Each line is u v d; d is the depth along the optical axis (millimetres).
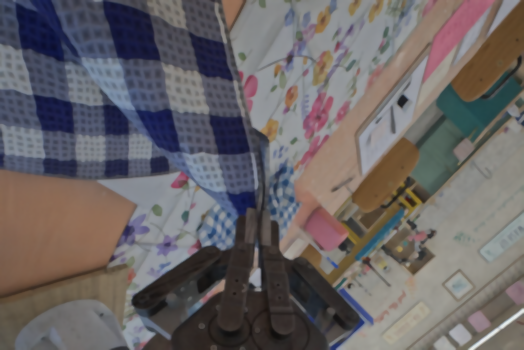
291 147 478
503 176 4665
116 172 237
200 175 175
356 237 3576
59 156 192
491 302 5374
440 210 5089
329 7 298
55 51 149
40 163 189
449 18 519
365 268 5785
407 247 5436
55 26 120
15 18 128
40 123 168
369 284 5870
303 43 314
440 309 5669
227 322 125
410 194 3363
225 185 179
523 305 4958
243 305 133
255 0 234
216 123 163
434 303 5663
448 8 486
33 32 137
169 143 162
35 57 145
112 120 200
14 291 281
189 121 156
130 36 129
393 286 5765
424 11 436
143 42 132
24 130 165
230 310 128
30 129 167
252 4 235
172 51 141
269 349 133
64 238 281
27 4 126
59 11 115
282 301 141
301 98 393
